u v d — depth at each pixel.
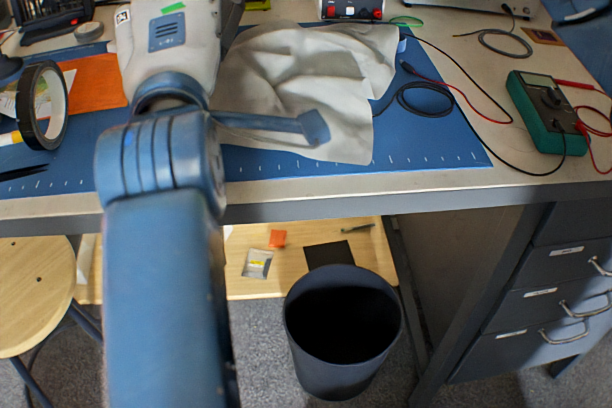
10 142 0.528
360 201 0.482
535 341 0.906
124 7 0.405
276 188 0.482
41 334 0.653
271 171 0.497
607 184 0.508
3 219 0.446
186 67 0.367
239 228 1.384
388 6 0.828
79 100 0.596
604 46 0.353
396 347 1.320
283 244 1.329
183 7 0.387
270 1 0.832
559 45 0.766
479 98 0.612
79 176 0.490
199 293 0.257
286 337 1.343
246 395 1.211
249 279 1.259
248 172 0.496
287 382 1.242
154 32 0.380
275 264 1.296
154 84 0.344
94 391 1.182
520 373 1.238
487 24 0.801
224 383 0.248
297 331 1.241
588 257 0.687
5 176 0.480
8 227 0.454
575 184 0.501
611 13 0.326
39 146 0.481
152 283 0.259
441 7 0.843
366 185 0.487
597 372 1.210
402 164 0.508
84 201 0.466
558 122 0.504
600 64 0.374
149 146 0.293
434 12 0.821
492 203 0.507
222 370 0.250
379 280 1.139
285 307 1.077
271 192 0.478
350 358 1.292
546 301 0.774
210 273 0.272
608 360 1.235
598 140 0.560
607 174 0.511
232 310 1.403
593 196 0.522
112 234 0.273
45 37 0.746
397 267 1.314
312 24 0.753
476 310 0.772
